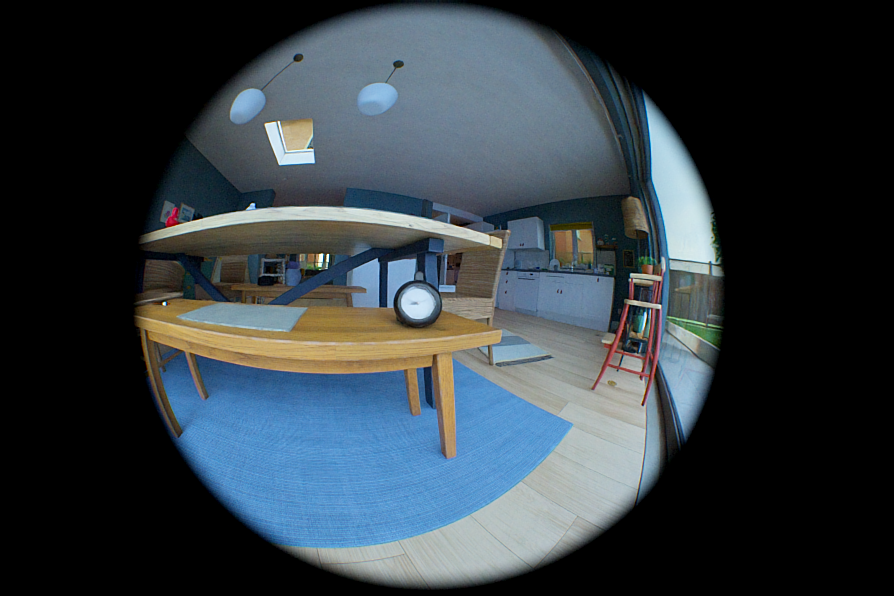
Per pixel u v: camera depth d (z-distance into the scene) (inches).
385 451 16.64
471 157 91.99
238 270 38.59
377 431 20.49
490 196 148.58
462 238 24.62
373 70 22.30
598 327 78.93
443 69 24.18
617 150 27.80
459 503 8.48
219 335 5.40
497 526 4.36
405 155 95.06
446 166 107.69
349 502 6.93
